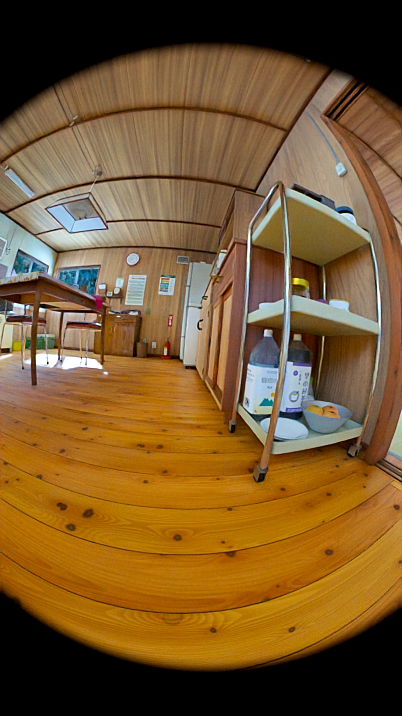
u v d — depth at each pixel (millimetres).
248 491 338
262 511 273
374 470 332
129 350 2885
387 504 190
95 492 261
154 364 2335
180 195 1704
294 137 587
